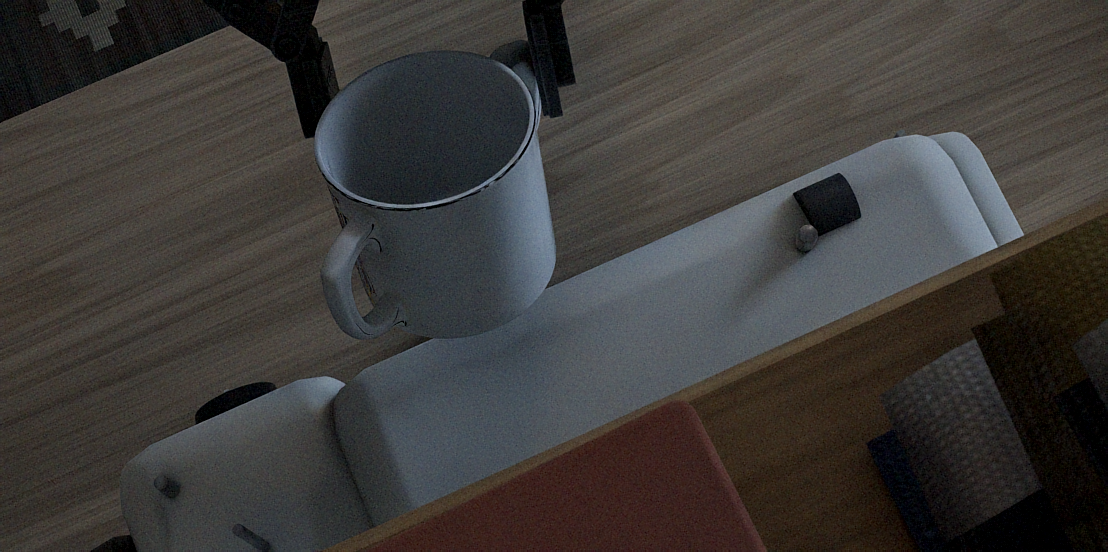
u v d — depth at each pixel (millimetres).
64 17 1872
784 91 1048
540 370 719
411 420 715
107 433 1005
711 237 735
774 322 722
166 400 1009
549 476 179
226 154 1045
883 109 1044
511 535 178
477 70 674
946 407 256
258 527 721
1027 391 238
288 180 1040
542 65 670
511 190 640
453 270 651
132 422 1006
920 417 257
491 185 629
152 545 723
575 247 1027
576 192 1035
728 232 735
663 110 1047
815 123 1043
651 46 1057
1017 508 251
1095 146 1037
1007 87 1047
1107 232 225
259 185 1040
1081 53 1051
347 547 279
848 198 728
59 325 1021
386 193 709
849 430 281
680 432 180
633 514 178
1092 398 204
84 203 1039
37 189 1042
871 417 281
